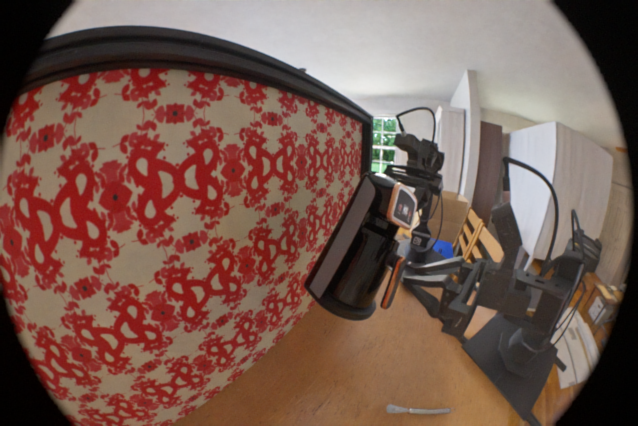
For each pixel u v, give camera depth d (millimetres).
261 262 350
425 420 173
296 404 268
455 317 117
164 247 183
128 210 137
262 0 603
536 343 141
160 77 124
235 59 166
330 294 299
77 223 78
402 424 183
